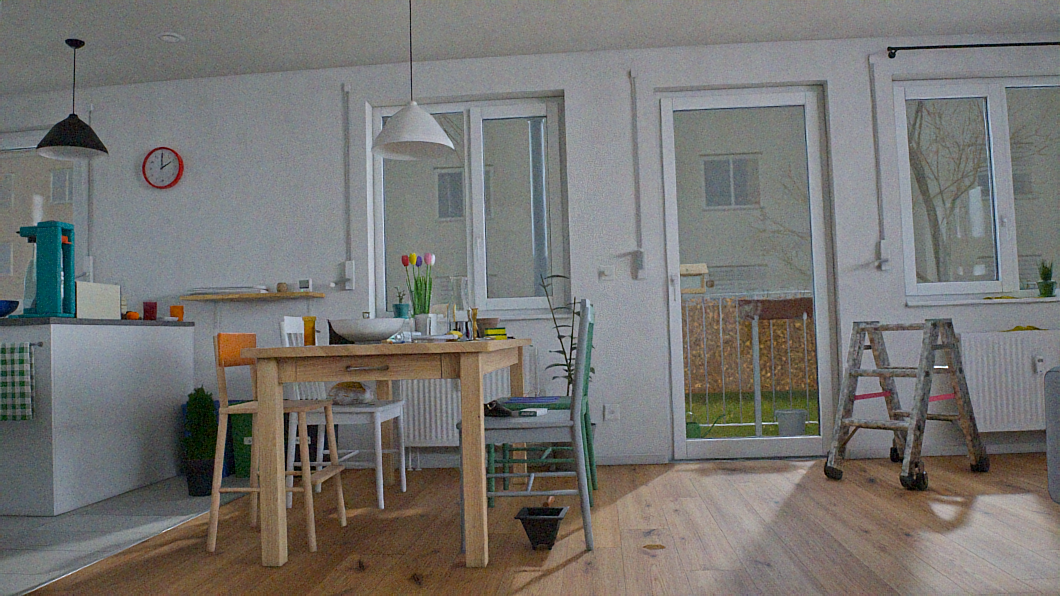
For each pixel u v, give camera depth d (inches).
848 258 175.84
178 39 165.36
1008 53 174.64
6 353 135.33
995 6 159.81
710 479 156.16
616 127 181.62
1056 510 117.30
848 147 176.89
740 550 104.89
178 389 180.20
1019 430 166.27
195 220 189.43
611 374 179.27
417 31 167.68
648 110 181.16
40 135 197.09
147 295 189.68
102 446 150.79
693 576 94.51
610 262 180.39
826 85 178.99
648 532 116.44
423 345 101.43
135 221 190.79
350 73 187.67
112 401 154.72
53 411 137.03
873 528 112.96
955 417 153.05
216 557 108.52
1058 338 166.41
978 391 167.47
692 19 165.45
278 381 105.43
